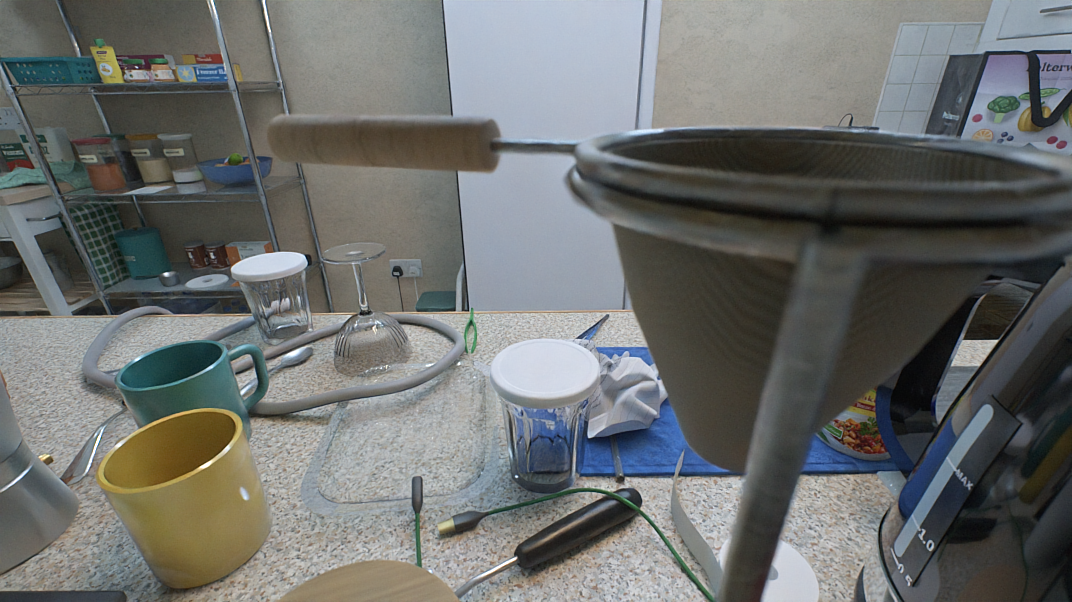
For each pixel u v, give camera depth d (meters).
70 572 0.335
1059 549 0.182
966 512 0.216
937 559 0.229
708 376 0.103
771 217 0.069
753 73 1.816
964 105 1.627
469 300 1.608
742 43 1.772
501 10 1.241
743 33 1.758
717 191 0.071
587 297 1.604
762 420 0.073
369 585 0.195
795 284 0.063
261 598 0.317
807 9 1.725
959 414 0.233
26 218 1.669
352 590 0.193
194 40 1.762
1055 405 0.185
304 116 0.144
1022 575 0.194
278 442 0.457
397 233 2.090
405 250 2.125
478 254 1.536
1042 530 0.187
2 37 1.755
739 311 0.087
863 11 1.728
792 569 0.306
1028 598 0.193
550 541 0.333
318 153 0.142
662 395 0.489
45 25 1.739
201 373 0.396
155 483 0.343
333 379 0.554
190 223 2.068
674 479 0.379
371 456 0.438
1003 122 1.568
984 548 0.207
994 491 0.204
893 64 1.796
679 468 0.410
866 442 0.414
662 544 0.352
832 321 0.060
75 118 1.879
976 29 1.746
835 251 0.057
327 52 1.781
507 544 0.353
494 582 0.326
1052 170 0.086
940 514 0.229
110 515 0.380
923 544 0.238
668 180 0.076
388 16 1.731
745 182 0.068
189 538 0.305
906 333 0.085
